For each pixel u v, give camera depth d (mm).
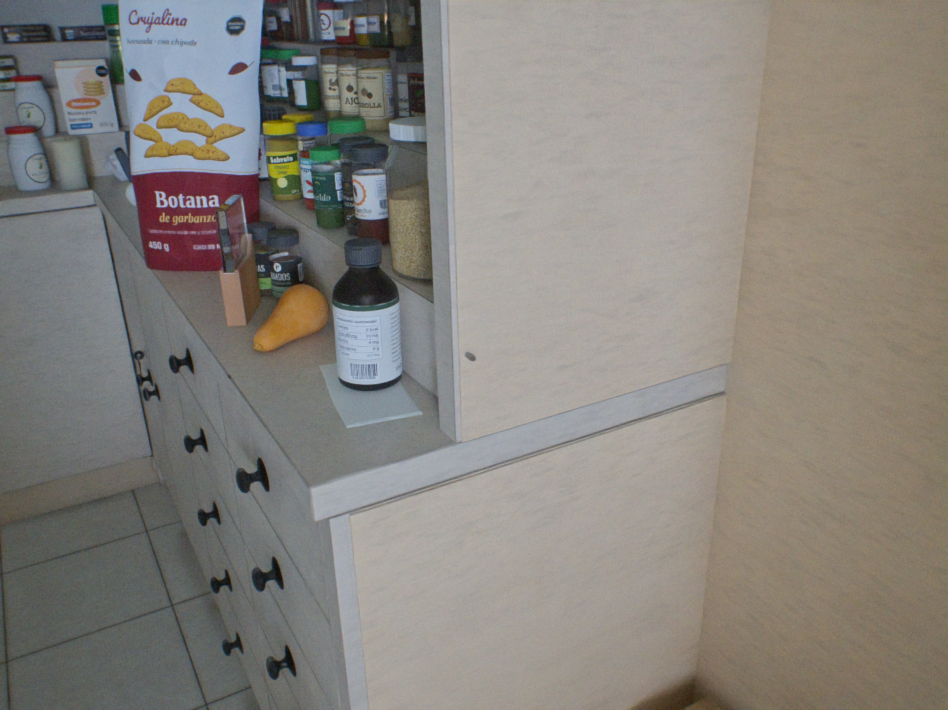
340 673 861
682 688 1167
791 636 988
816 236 833
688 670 1159
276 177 1314
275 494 956
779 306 895
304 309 1053
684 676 1159
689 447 991
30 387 2148
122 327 2214
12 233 2007
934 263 731
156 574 2037
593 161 774
